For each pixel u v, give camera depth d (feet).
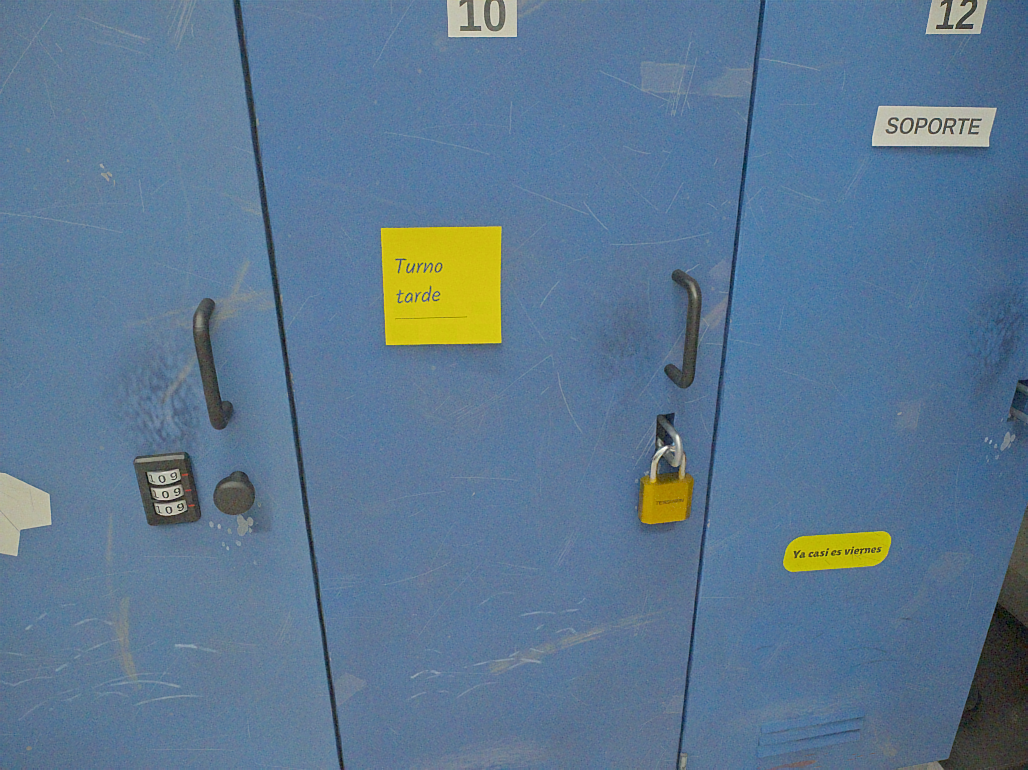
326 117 1.471
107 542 1.736
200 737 2.007
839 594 2.244
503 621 2.045
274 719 2.030
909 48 1.635
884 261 1.830
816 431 1.992
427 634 2.014
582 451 1.880
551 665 2.140
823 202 1.739
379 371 1.697
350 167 1.516
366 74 1.455
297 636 1.938
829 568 2.189
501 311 1.696
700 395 1.881
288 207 1.523
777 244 1.758
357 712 2.074
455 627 2.022
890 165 1.734
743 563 2.125
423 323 1.661
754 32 1.560
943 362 1.981
